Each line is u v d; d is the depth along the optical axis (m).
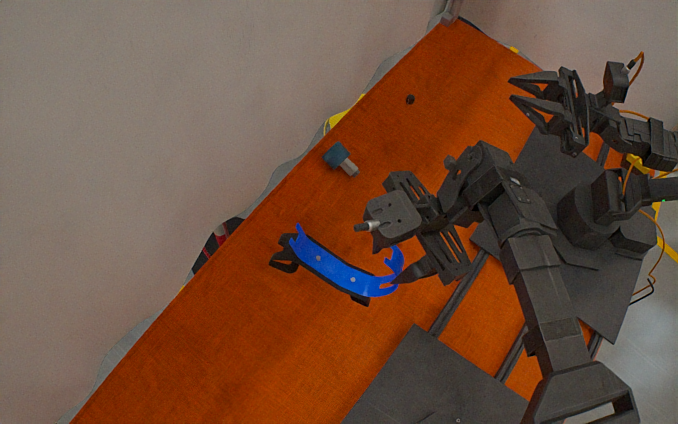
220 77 0.531
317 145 0.922
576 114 0.583
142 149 0.489
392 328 0.769
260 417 0.688
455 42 1.098
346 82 0.880
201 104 0.542
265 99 0.685
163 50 0.429
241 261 0.805
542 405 0.289
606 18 0.855
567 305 0.348
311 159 0.906
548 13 0.954
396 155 0.925
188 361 0.719
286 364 0.731
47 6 0.263
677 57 0.775
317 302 0.782
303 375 0.725
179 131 0.549
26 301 0.443
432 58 1.062
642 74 0.883
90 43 0.329
